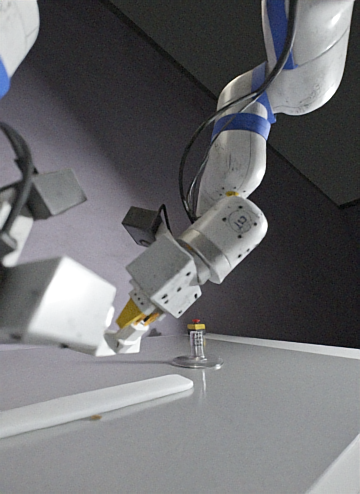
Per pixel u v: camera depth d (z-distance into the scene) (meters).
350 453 0.156
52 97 1.245
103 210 1.195
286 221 2.969
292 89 0.245
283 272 2.350
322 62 0.214
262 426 0.191
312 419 0.202
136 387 0.274
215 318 1.449
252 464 0.143
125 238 1.221
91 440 0.173
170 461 0.147
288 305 2.158
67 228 1.034
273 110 0.287
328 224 4.488
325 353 0.528
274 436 0.175
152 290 0.160
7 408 0.234
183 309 0.265
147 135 1.682
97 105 1.452
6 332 0.088
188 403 0.241
